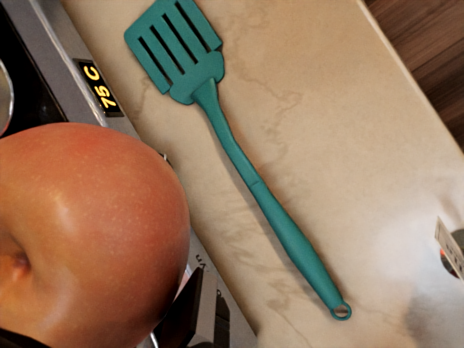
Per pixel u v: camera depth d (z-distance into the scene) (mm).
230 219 442
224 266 450
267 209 398
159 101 455
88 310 124
